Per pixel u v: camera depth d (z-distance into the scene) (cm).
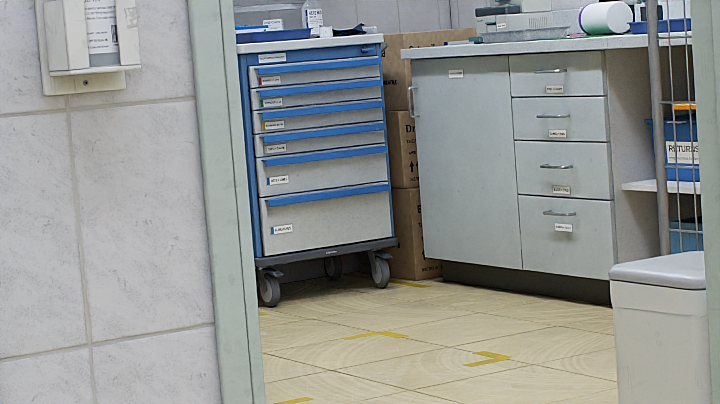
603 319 540.4
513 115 585.6
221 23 220.2
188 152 219.7
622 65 546.8
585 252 560.6
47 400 210.9
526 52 568.7
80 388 213.2
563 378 456.4
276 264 612.5
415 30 703.4
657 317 307.7
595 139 549.4
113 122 214.0
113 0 206.0
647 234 555.6
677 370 304.7
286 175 613.3
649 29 340.7
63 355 211.8
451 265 643.3
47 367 210.7
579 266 564.2
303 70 611.5
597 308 561.8
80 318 212.8
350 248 629.2
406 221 654.2
